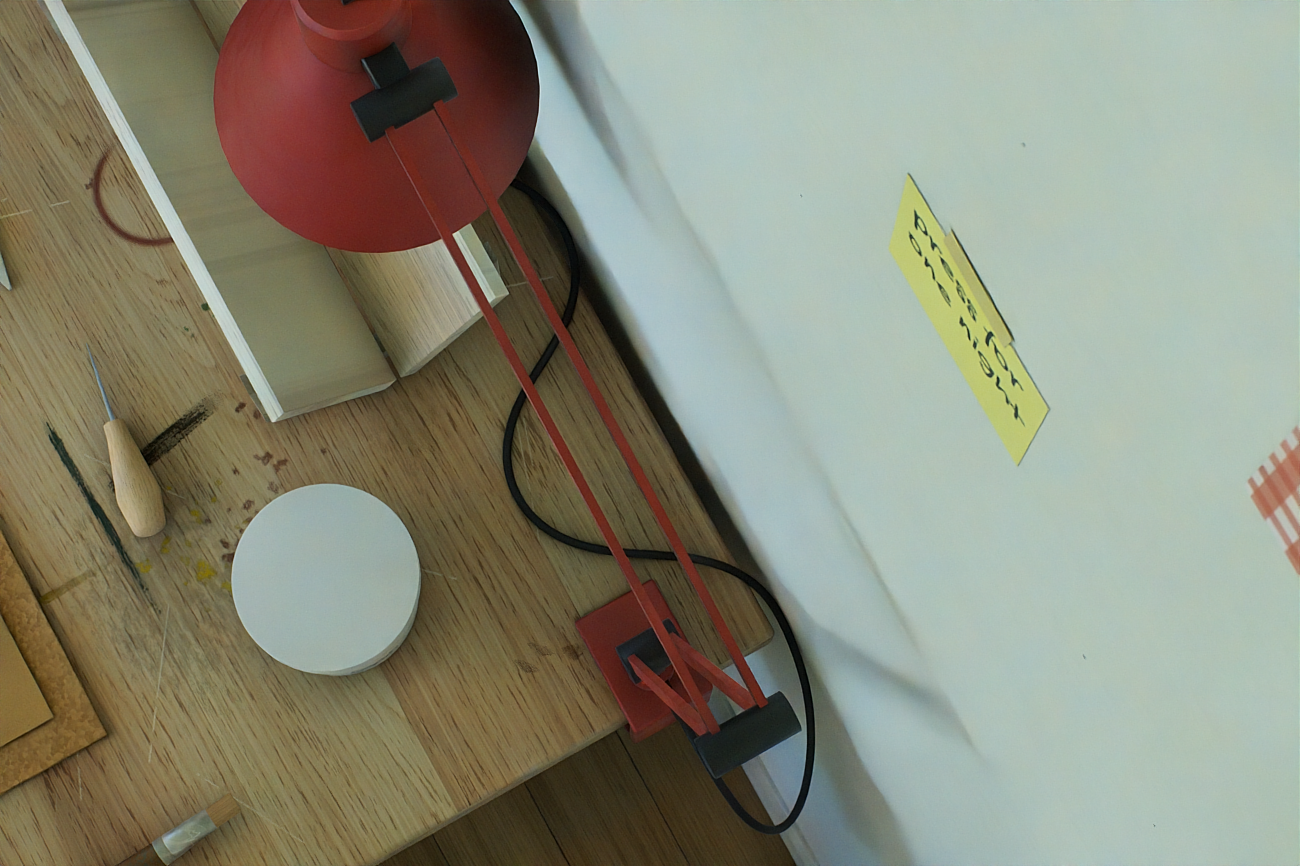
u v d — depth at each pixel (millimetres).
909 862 1684
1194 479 704
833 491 1244
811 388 1162
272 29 1285
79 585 1626
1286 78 516
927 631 1199
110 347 1650
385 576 1547
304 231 1344
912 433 1011
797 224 1013
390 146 1290
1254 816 824
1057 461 828
